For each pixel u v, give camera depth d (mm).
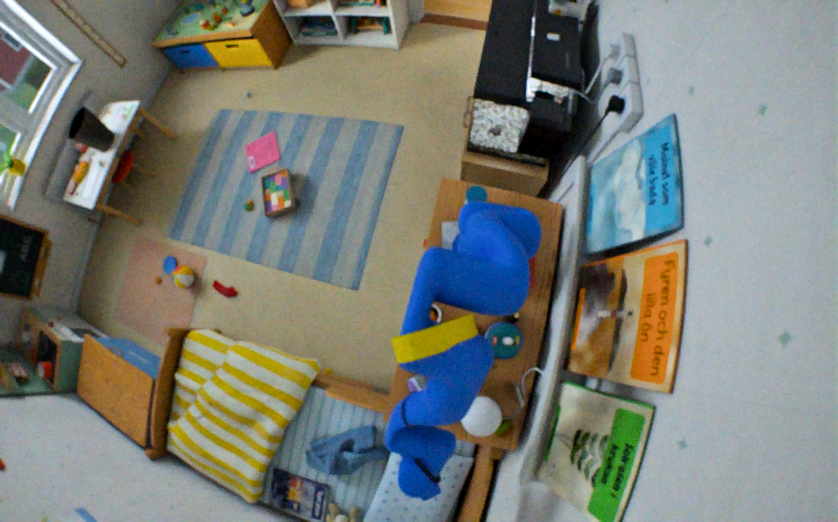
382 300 1832
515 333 929
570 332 637
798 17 159
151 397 1374
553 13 901
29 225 1462
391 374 1741
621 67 636
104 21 1581
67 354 1403
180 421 1357
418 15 2211
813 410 138
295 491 1303
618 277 532
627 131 646
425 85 2123
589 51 985
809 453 126
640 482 346
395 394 982
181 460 1422
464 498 1245
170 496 1088
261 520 1212
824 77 145
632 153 556
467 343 466
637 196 524
